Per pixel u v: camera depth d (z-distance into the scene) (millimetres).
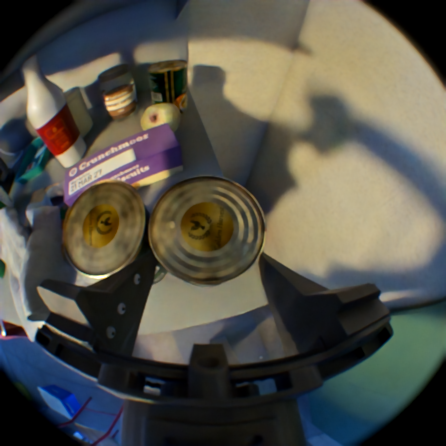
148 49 271
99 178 200
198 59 358
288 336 78
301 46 307
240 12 208
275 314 95
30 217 159
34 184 247
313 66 323
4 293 129
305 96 424
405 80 94
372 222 334
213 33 277
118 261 107
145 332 188
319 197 530
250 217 129
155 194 265
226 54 357
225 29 267
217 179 138
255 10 199
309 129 475
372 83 187
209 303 214
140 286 93
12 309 125
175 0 136
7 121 144
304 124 487
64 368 585
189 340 903
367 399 164
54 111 151
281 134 632
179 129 326
